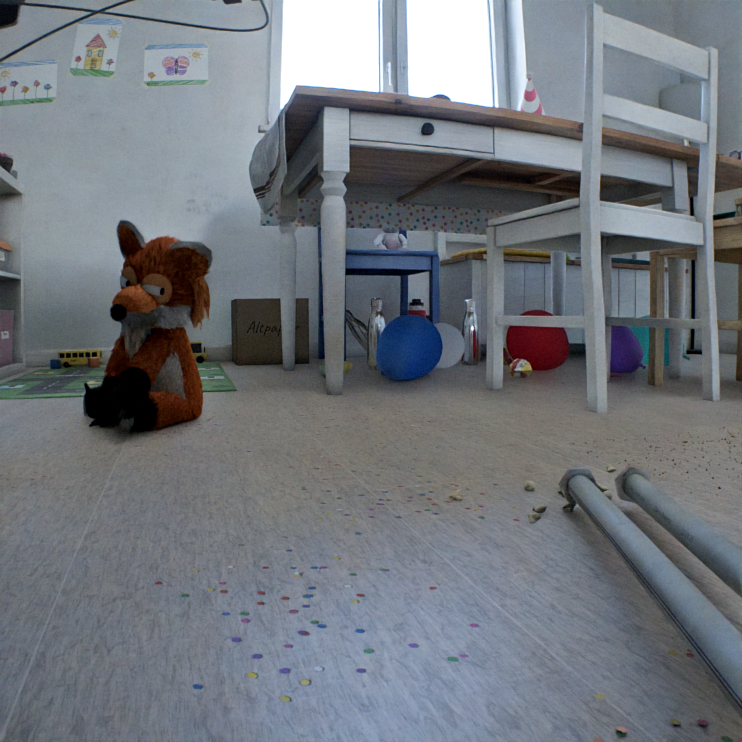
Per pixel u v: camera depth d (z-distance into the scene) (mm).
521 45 2984
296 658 331
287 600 408
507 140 1563
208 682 302
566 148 1620
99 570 441
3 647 313
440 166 1747
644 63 3204
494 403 1344
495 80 3104
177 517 579
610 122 3159
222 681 304
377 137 1459
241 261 2656
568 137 1618
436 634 359
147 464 790
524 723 264
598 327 1193
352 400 1408
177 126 2506
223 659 327
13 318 2135
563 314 2467
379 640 353
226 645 343
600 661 314
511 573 448
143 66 2427
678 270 1781
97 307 2489
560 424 1074
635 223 1234
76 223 2424
